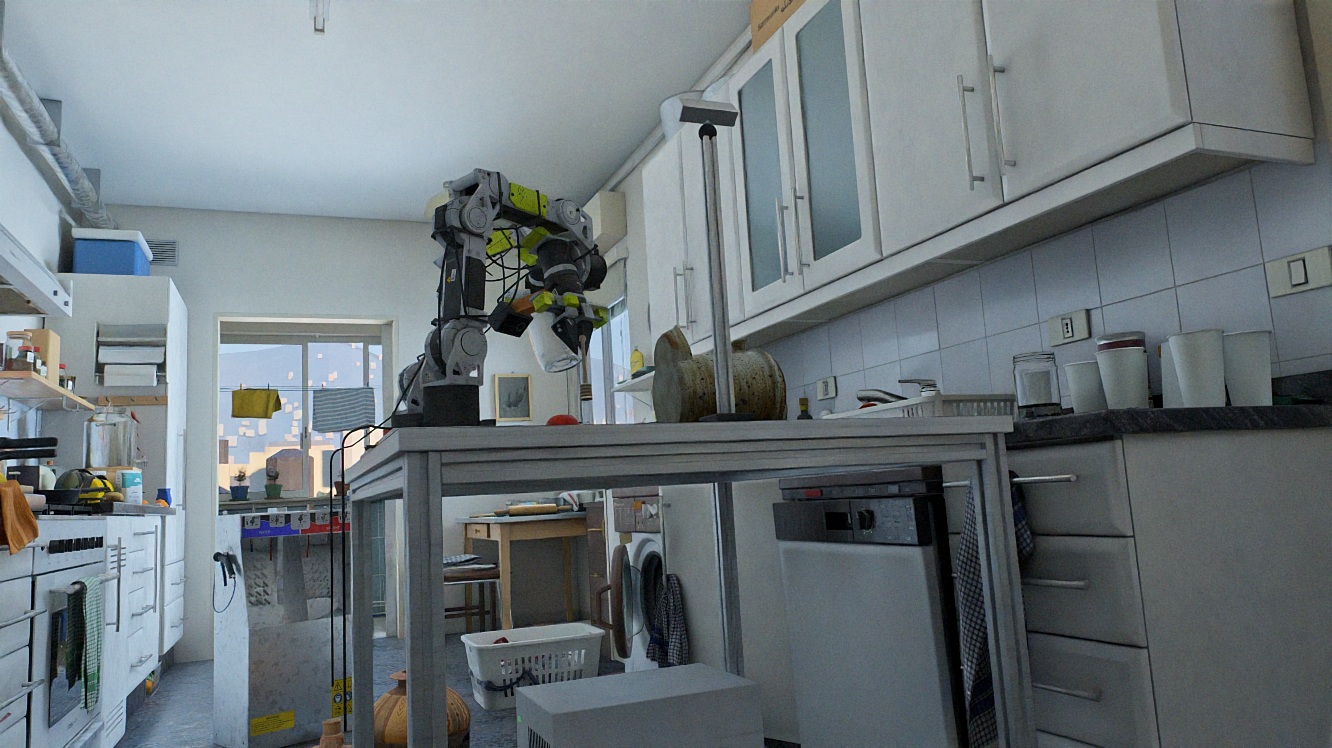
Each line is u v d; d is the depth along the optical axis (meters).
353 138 4.864
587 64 4.193
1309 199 1.747
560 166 5.439
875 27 2.464
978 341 2.598
